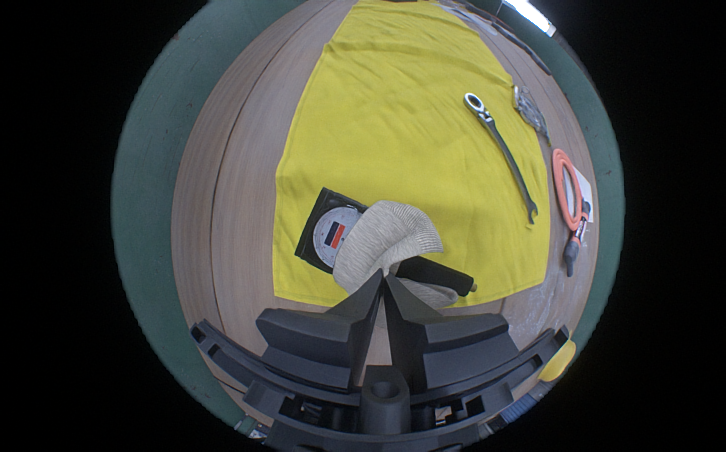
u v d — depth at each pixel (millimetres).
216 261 151
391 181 148
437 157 162
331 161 160
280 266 149
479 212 145
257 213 159
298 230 154
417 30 205
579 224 122
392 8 231
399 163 161
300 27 226
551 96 203
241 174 165
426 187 147
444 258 149
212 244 154
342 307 57
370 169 154
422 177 155
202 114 189
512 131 168
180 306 132
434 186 150
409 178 152
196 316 134
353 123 168
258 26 207
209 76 167
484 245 149
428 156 162
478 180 158
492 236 150
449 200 144
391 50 186
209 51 110
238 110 181
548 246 144
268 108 178
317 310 145
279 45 208
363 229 117
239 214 159
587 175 164
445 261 148
